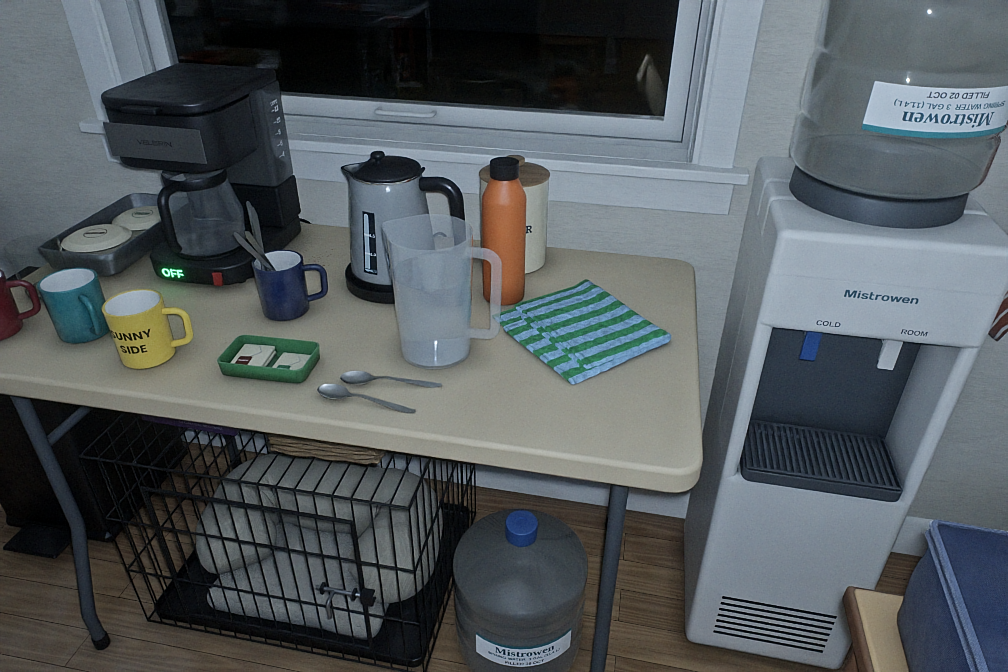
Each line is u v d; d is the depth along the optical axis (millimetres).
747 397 1153
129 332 1043
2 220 1763
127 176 1621
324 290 1214
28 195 1706
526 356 1119
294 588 1543
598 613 1211
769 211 1088
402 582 1491
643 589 1630
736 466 1233
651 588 1632
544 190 1283
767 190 1137
